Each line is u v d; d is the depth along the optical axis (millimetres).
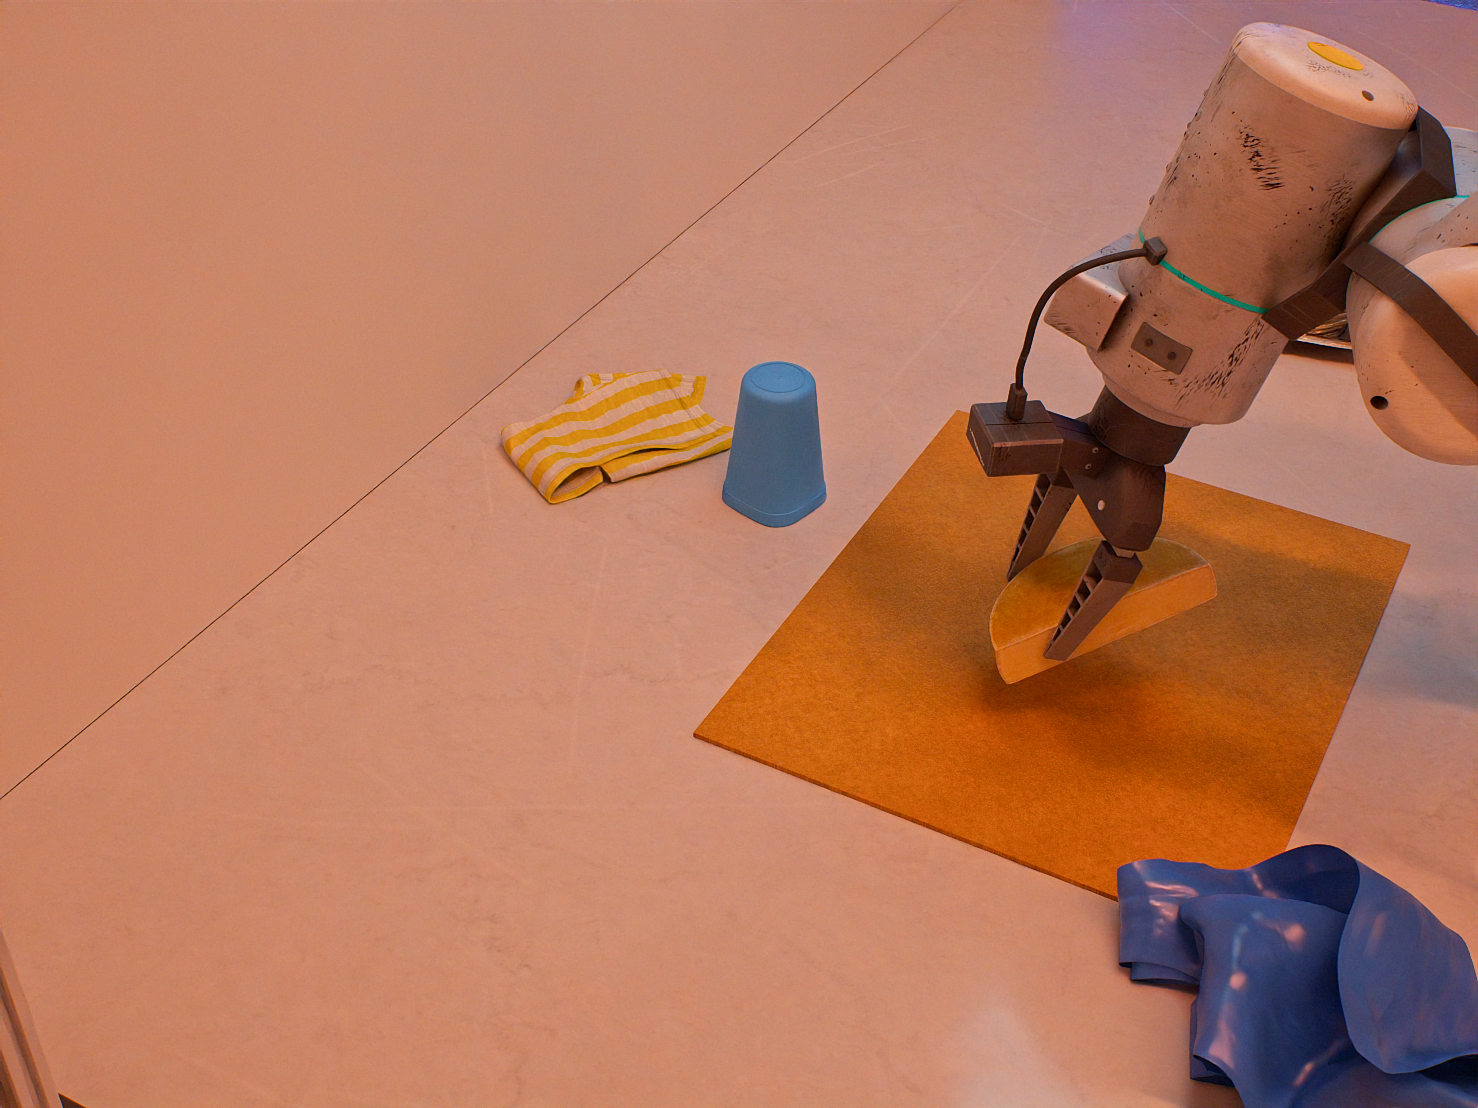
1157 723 1118
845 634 1179
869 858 1032
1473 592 1230
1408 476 1336
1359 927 896
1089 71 1903
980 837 1041
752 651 1170
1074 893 1014
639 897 1006
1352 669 1160
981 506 1291
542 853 1030
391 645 1168
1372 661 1173
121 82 969
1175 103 1844
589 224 1458
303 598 1204
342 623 1185
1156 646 1175
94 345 1011
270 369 1155
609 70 1412
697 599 1210
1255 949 908
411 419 1316
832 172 1708
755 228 1619
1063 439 1012
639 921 993
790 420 1233
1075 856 1030
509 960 970
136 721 1109
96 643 1088
